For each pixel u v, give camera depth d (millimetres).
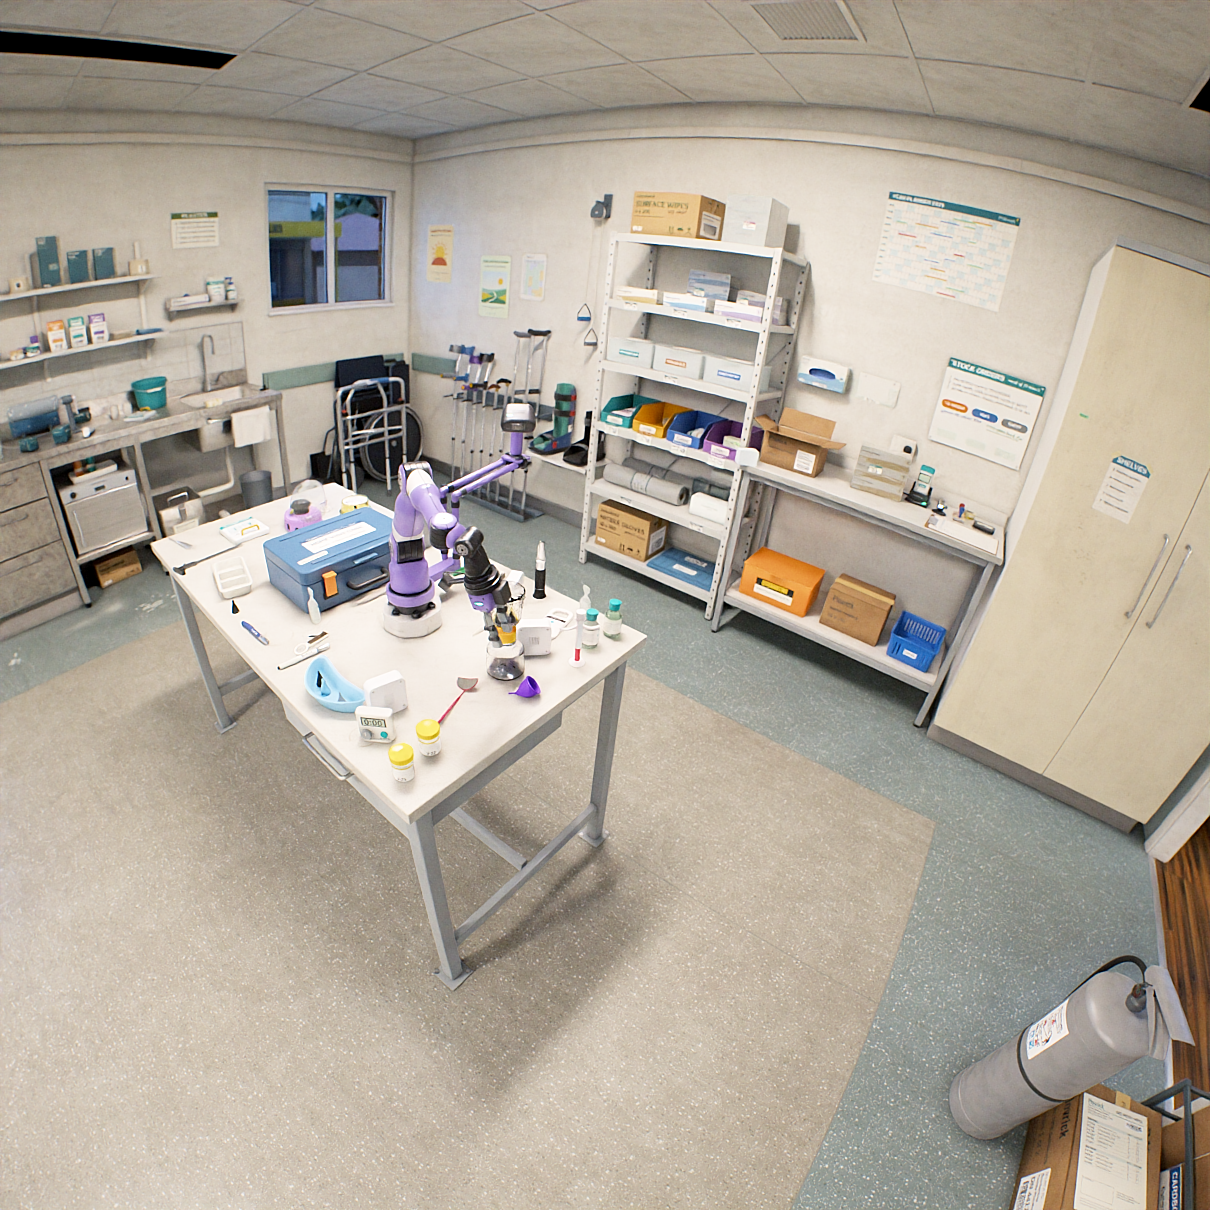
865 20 1227
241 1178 841
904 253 2165
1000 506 2358
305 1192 857
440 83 2237
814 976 1484
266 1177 859
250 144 2543
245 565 1467
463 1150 1014
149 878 1410
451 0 1374
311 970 1318
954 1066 1230
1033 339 1997
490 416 4034
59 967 1091
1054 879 1783
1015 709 2097
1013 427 2184
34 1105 791
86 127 1806
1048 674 1966
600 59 1900
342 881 1572
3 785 1502
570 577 3326
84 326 2170
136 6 1045
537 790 2002
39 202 1807
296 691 1124
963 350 2196
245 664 2332
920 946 1568
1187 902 1645
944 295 2143
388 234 3684
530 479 4041
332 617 1364
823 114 2068
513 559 3436
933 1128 1089
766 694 2612
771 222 2172
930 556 2653
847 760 2287
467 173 3290
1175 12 669
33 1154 706
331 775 1911
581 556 3465
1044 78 1202
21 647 2129
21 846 1342
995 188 1821
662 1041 1303
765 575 2775
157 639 2373
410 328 4178
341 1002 1263
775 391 2686
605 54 1842
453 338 3951
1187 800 1725
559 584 3244
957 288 2098
